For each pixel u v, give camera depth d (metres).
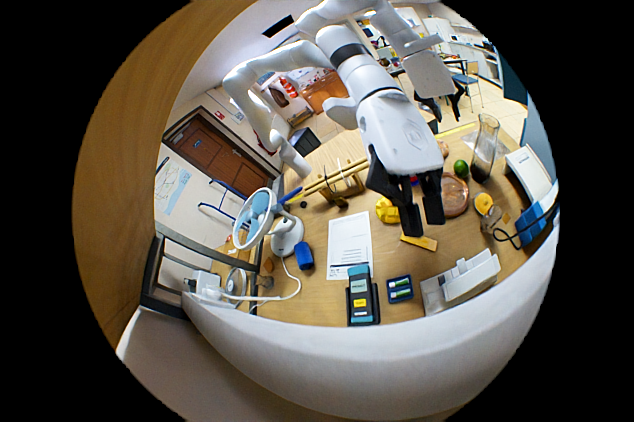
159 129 0.064
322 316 0.378
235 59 1.359
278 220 0.728
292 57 0.184
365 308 0.298
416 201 0.376
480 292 0.156
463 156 0.309
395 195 0.141
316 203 0.624
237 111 2.183
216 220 1.512
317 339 0.091
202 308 0.164
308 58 0.187
